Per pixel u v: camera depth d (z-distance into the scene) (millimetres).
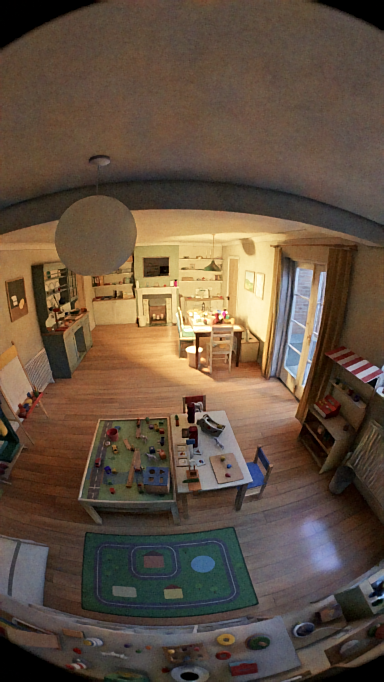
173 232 3729
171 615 673
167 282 6496
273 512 1599
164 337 5738
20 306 2588
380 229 1328
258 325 4422
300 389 3247
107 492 1342
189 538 1370
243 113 393
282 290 3396
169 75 227
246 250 4751
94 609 577
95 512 1345
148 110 369
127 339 5551
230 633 323
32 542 882
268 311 3934
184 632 426
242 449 2393
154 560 1141
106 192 982
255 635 290
